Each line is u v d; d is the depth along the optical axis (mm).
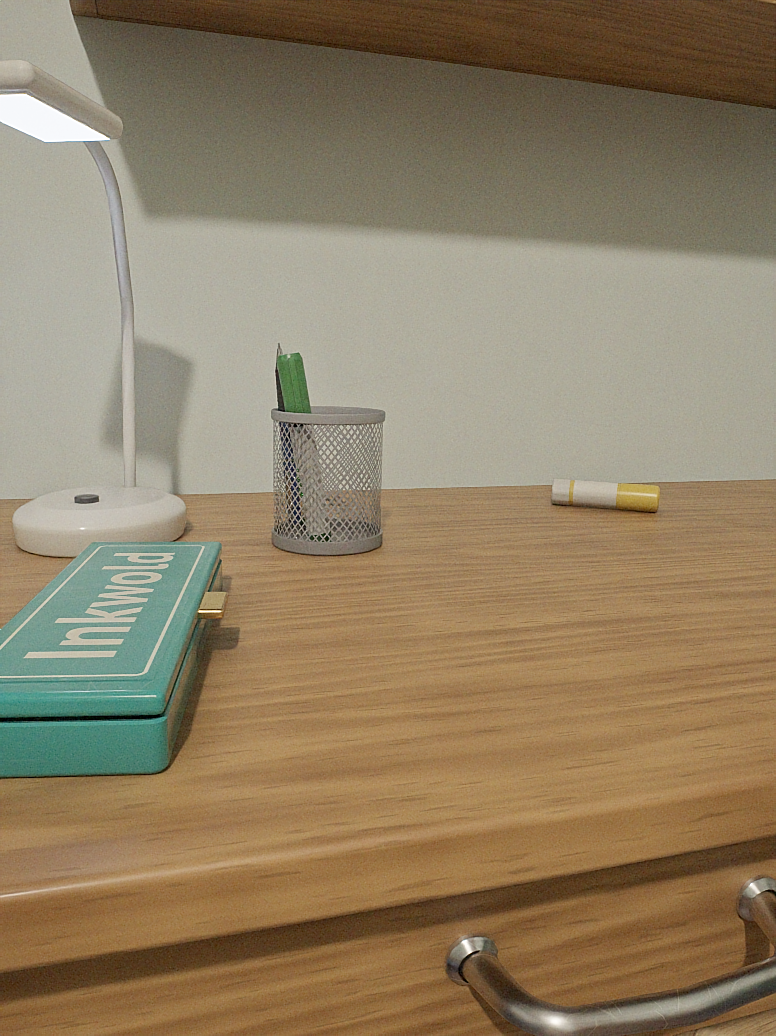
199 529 617
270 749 281
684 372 909
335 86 741
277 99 729
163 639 301
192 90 708
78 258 710
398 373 815
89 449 746
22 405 722
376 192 772
